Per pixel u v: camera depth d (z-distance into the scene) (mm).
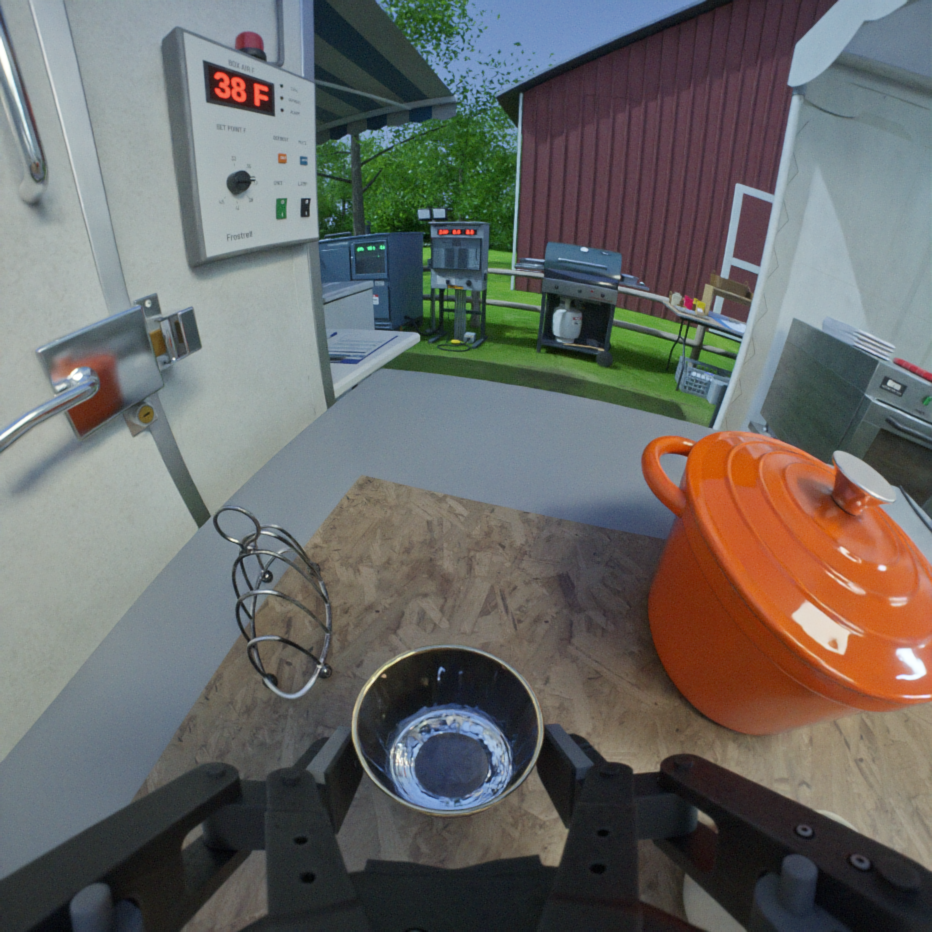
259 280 530
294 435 763
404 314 3740
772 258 873
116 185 220
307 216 515
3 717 142
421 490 403
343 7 578
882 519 143
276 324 613
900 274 620
